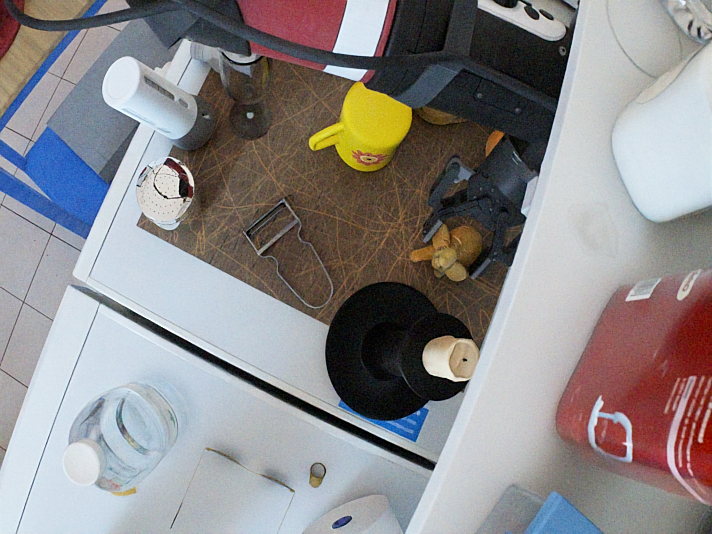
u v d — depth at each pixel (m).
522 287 0.264
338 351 0.719
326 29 0.331
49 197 1.463
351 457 0.710
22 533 0.682
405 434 0.714
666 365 0.179
